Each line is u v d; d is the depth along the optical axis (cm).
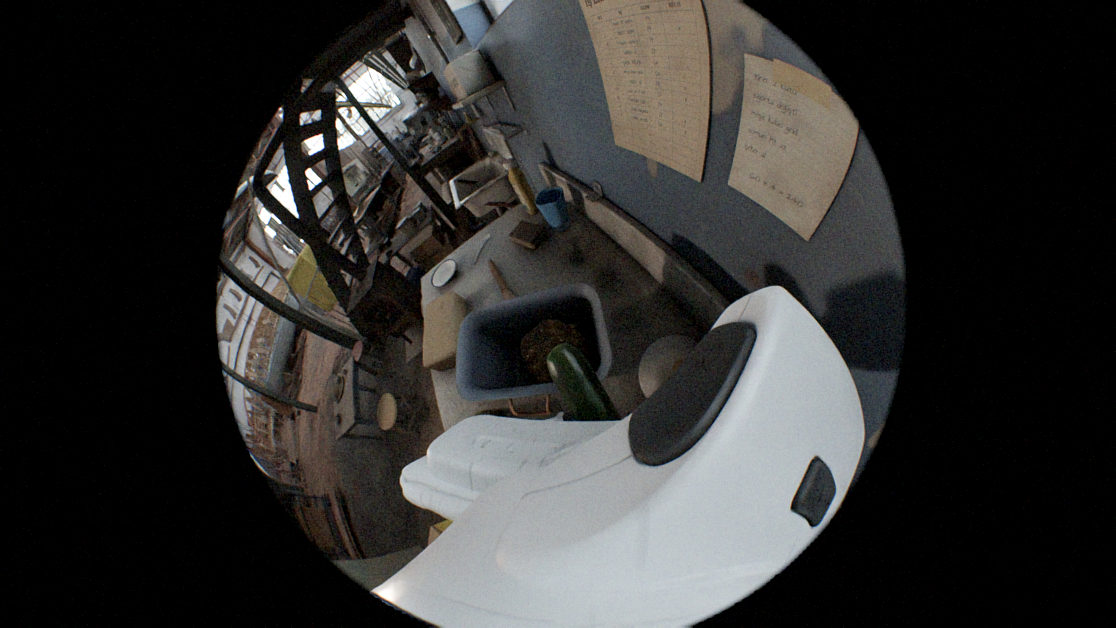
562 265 47.7
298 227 74.8
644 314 36.7
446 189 276.0
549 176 56.8
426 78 121.5
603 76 17.5
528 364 31.6
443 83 113.2
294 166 58.5
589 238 49.0
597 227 50.0
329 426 168.4
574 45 16.3
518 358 39.9
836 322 9.6
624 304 38.8
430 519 93.0
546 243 52.6
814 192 7.6
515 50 24.8
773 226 13.2
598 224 48.5
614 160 29.8
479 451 8.9
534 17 14.9
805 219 9.5
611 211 38.7
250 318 320.4
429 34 38.9
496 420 13.6
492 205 103.5
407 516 95.8
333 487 120.3
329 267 122.9
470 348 29.6
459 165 303.9
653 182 25.5
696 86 10.6
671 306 35.7
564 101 28.2
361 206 266.9
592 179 40.7
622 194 34.7
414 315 156.7
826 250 8.9
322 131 83.1
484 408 37.4
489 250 58.9
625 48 12.2
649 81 13.8
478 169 118.7
